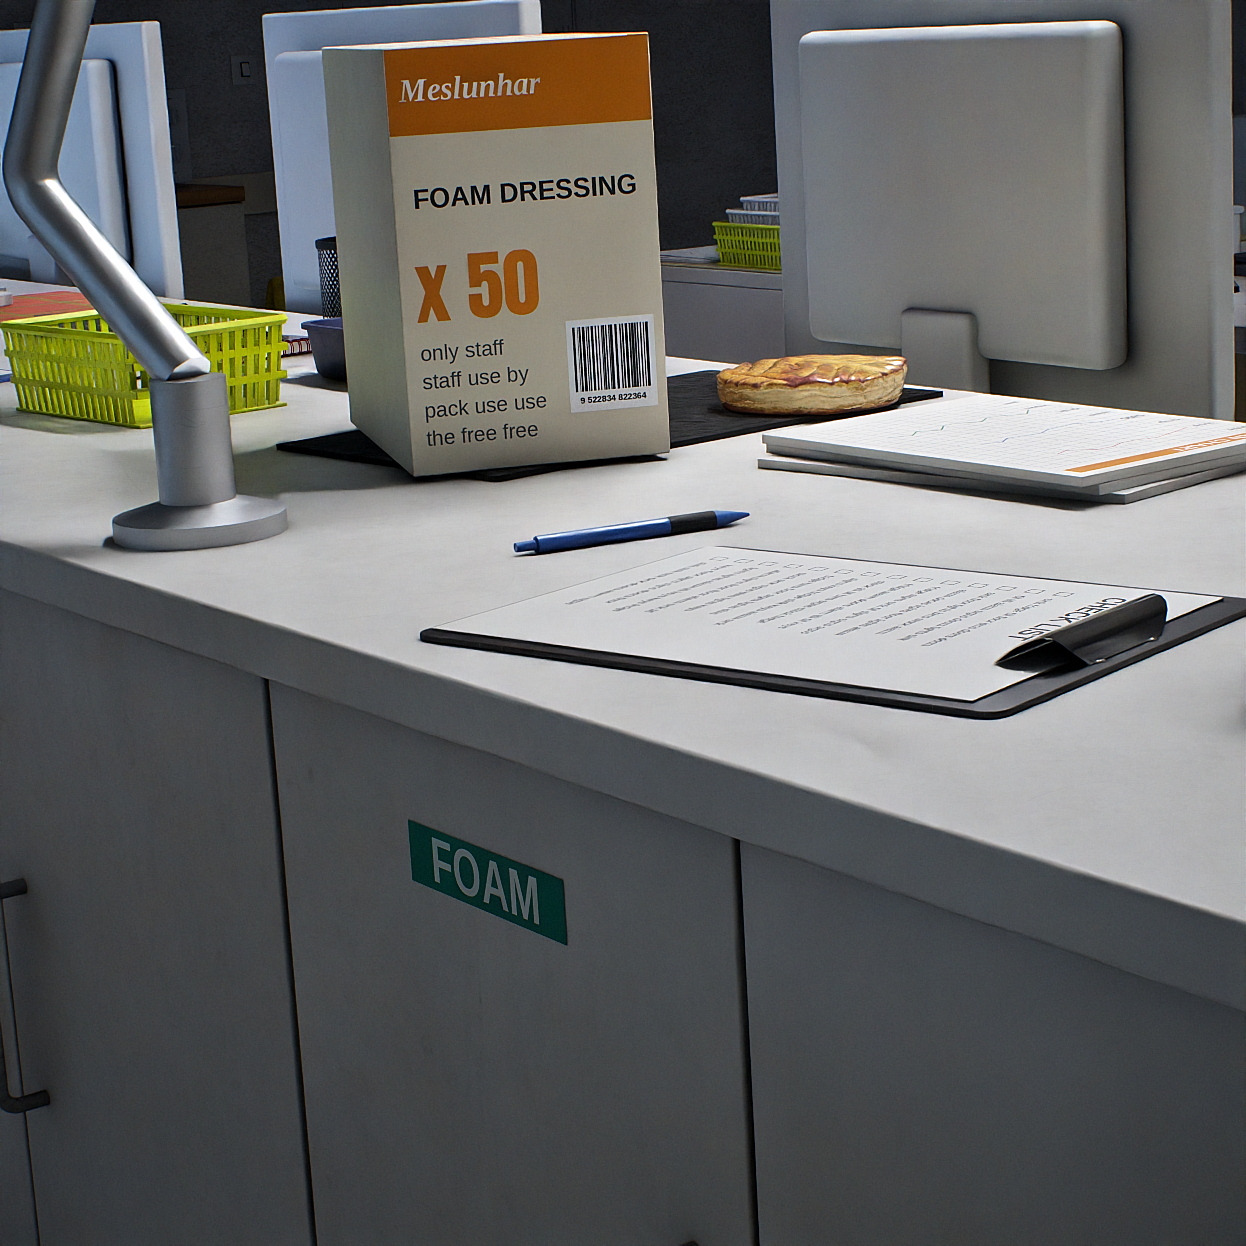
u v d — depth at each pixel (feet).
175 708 4.939
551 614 4.315
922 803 3.259
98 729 5.235
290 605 4.564
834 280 7.271
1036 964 3.161
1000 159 6.673
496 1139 4.255
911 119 6.914
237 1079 4.993
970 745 3.495
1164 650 3.925
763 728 3.632
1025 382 6.902
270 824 4.707
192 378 5.175
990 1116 3.275
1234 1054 2.927
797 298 7.600
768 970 3.592
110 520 5.452
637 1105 3.908
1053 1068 3.168
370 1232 4.662
